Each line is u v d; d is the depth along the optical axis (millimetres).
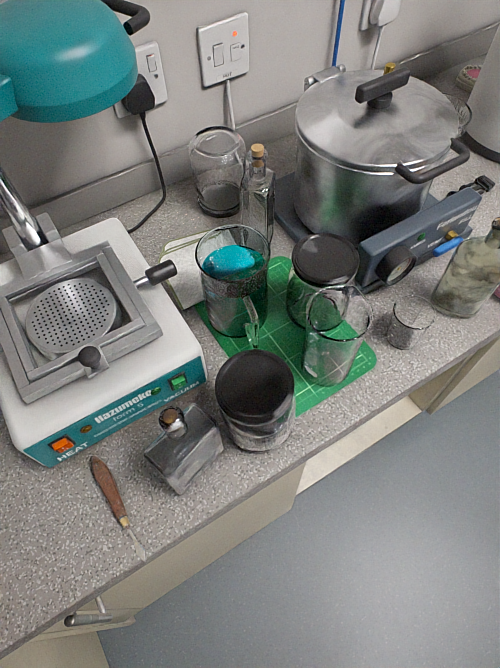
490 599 1237
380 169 564
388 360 621
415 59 918
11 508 530
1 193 495
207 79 710
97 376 509
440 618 1217
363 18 784
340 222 662
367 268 624
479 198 651
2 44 426
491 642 1187
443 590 1251
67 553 504
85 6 455
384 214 638
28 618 472
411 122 584
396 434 1485
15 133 625
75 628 813
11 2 462
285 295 680
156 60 646
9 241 556
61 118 461
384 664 1167
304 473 1261
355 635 1201
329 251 562
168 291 692
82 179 731
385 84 574
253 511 916
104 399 498
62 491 539
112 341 493
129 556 501
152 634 1212
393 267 608
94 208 769
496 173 815
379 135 574
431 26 893
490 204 775
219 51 685
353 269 546
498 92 753
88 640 1018
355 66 864
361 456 1450
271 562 1296
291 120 860
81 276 586
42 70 427
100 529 516
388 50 879
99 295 534
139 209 787
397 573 1275
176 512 524
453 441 1469
